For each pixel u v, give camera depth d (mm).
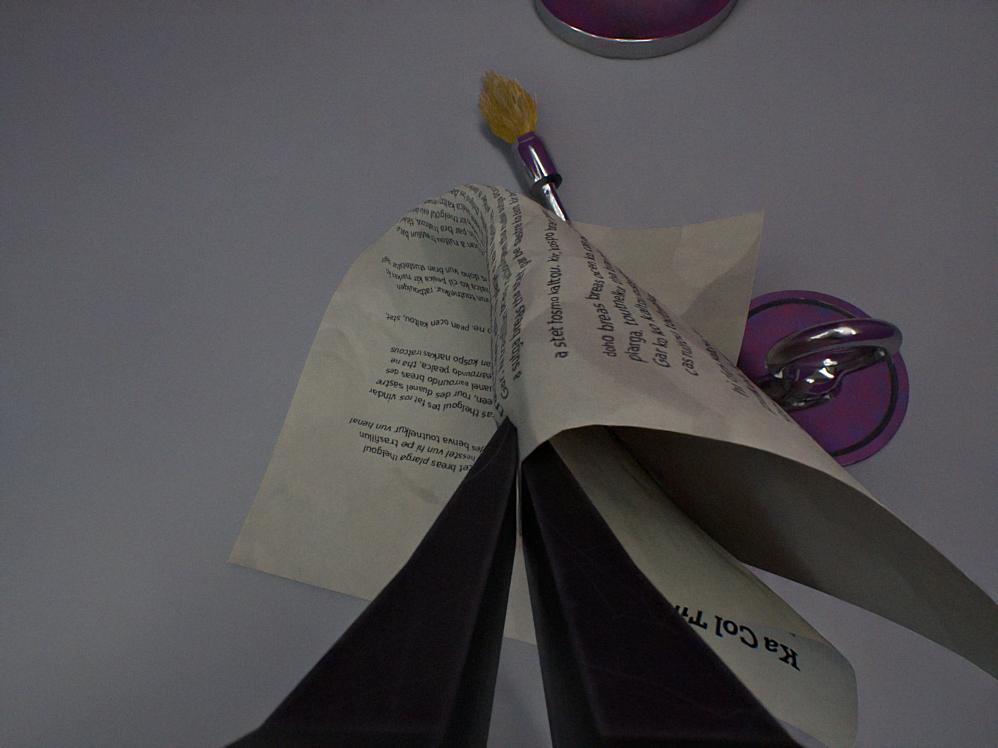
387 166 276
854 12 277
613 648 60
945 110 255
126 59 318
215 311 260
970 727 182
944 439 211
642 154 264
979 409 213
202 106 301
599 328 103
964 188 242
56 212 288
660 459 172
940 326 224
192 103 303
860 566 136
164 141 296
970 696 185
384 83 293
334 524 222
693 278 220
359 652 60
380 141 282
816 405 194
